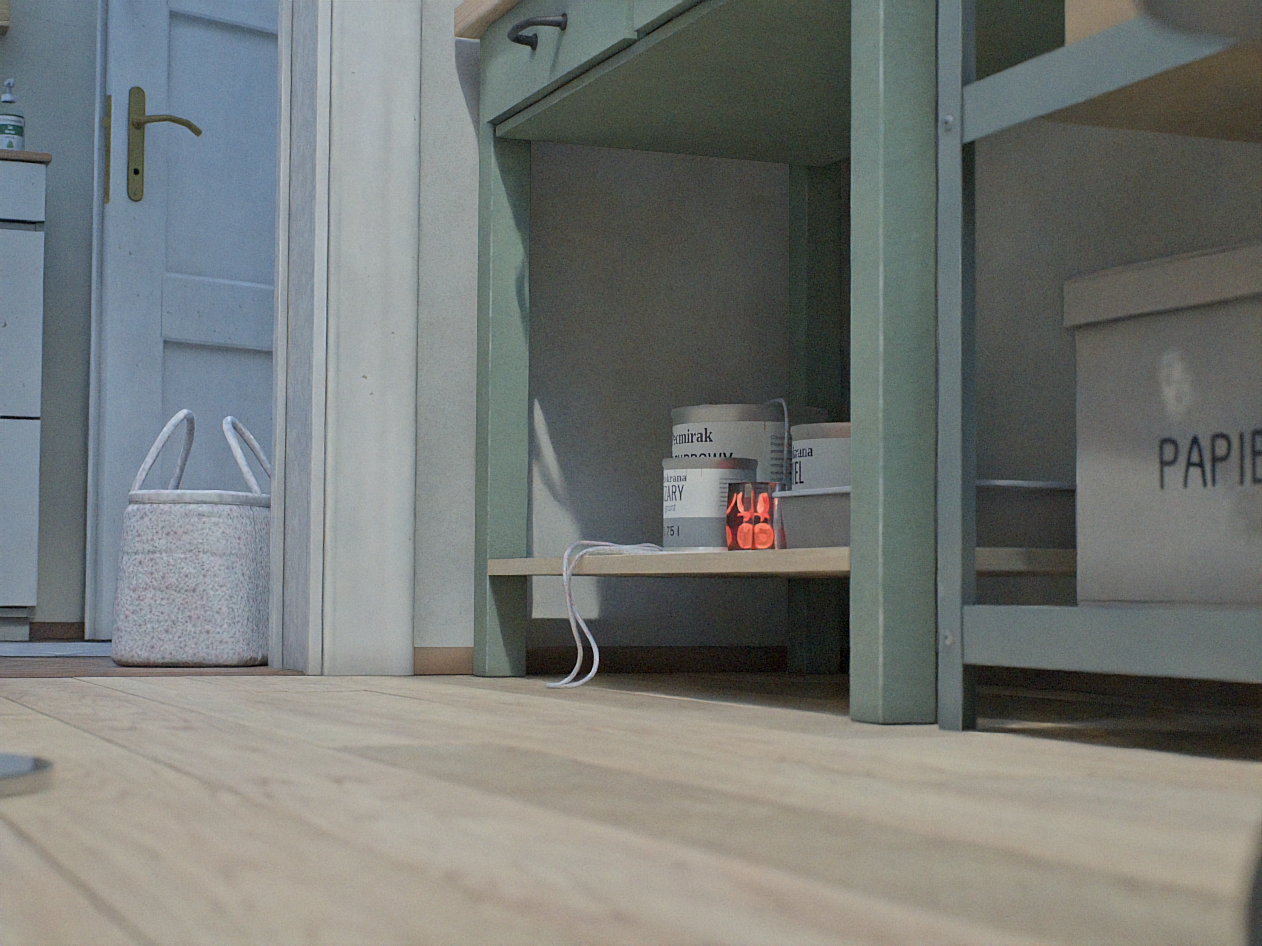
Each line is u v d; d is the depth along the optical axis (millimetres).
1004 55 2346
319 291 2780
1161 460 1631
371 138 2820
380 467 2802
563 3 2527
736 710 2025
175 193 4445
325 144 2792
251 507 3065
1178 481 1613
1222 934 706
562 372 2924
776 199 3059
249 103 4580
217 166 4519
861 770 1346
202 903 758
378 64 2827
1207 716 1983
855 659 1848
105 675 2675
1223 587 1565
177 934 690
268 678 2662
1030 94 1660
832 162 2936
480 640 2778
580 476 2927
